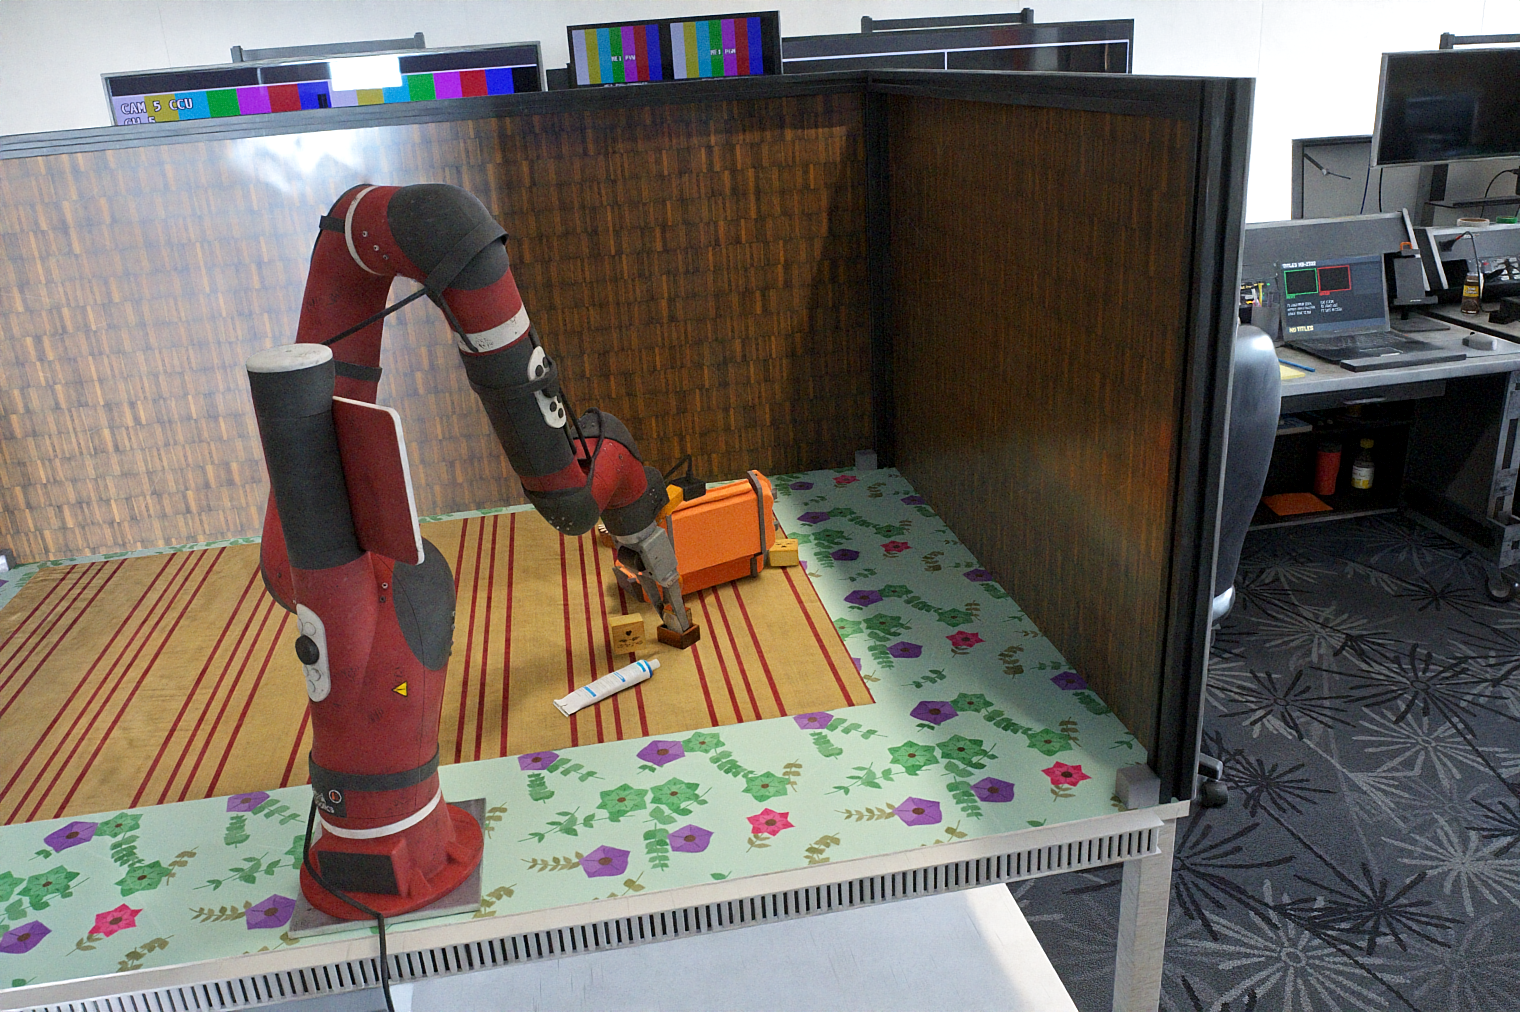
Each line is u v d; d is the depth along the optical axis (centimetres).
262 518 240.5
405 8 478.9
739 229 237.3
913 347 232.8
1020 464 183.5
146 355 225.4
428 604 127.1
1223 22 539.4
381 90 342.8
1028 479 180.9
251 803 151.9
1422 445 370.0
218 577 222.1
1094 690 165.5
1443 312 376.8
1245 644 334.8
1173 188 128.2
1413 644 328.5
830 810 143.7
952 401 212.9
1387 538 396.0
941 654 178.4
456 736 164.4
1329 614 348.3
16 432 225.9
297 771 158.2
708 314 242.2
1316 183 443.9
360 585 122.6
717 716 165.4
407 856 130.5
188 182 216.2
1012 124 170.2
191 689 181.4
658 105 222.7
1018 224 172.7
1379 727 291.3
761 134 231.6
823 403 253.3
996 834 137.6
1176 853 252.0
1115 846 137.5
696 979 194.4
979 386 197.8
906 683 171.0
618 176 229.6
